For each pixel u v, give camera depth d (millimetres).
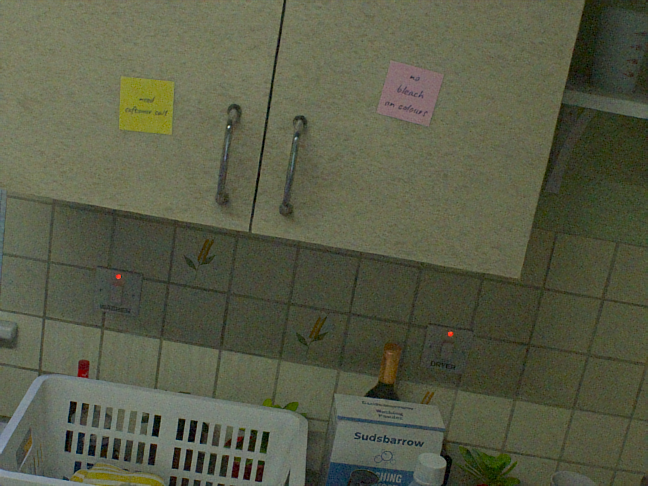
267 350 1946
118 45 1459
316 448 2007
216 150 1500
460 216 1516
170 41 1454
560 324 1906
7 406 2007
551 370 1935
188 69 1465
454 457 2001
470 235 1525
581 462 1994
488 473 1865
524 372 1939
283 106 1476
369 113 1474
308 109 1476
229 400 1982
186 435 1785
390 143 1487
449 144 1484
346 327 1926
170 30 1449
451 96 1462
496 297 1895
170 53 1459
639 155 1803
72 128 1499
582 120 1675
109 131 1498
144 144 1502
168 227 1879
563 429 1973
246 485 1801
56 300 1933
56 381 1765
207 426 1862
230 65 1461
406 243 1532
